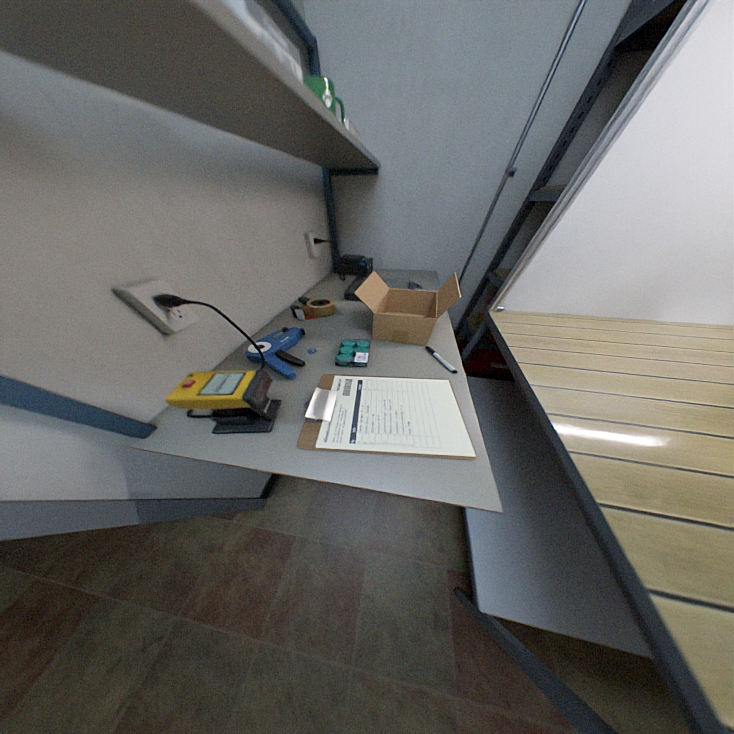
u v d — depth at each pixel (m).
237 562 0.787
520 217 0.954
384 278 1.023
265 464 0.337
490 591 0.601
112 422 0.322
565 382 0.553
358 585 0.739
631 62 0.630
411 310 0.760
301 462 0.339
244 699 0.571
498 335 0.773
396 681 0.592
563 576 0.625
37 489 0.285
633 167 0.514
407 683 0.589
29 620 0.679
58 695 0.576
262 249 0.641
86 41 0.180
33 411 0.255
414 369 0.525
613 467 0.377
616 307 0.819
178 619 0.680
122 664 0.614
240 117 0.344
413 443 0.361
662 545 0.292
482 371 1.457
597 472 0.370
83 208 0.282
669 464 0.381
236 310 0.581
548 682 0.359
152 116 0.335
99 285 0.309
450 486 0.310
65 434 0.302
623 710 0.558
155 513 0.443
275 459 0.343
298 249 0.852
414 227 1.093
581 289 0.785
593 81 0.643
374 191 0.990
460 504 0.292
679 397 0.510
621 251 0.663
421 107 0.761
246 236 0.570
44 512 0.287
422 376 0.504
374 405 0.429
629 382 0.553
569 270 0.737
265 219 0.631
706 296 0.729
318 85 0.442
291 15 0.544
